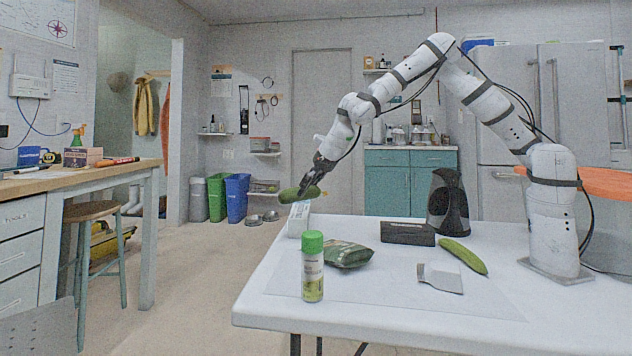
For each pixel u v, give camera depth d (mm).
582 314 546
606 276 681
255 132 3288
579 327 512
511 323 517
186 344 1333
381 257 759
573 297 598
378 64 2988
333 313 536
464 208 904
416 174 2587
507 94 2141
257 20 3371
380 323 515
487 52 2183
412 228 847
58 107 1668
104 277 1903
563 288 629
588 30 2840
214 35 3442
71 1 1753
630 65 2769
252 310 551
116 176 1370
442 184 920
